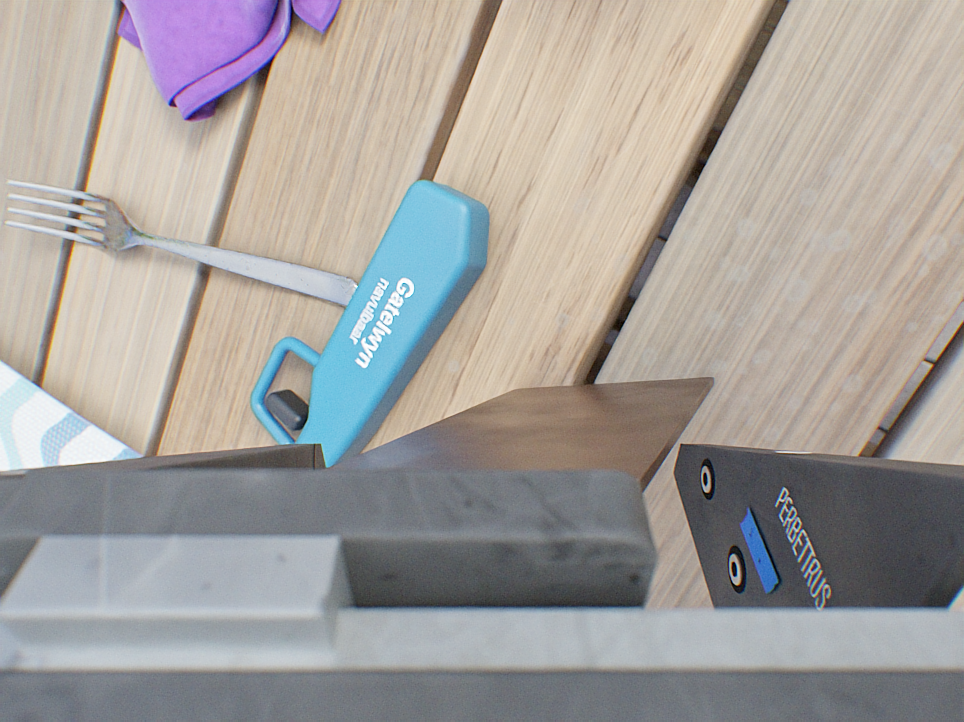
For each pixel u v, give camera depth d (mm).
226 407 307
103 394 340
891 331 195
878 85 188
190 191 299
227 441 309
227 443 309
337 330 249
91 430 326
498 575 54
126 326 327
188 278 306
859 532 81
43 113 332
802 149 198
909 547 72
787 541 101
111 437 324
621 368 229
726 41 203
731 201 208
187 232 303
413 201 229
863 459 96
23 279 355
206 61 267
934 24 181
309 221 274
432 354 259
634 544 51
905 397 836
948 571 66
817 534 92
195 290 308
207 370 308
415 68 246
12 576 54
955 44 180
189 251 290
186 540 50
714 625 50
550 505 53
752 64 220
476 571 53
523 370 244
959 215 185
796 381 207
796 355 206
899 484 74
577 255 230
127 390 332
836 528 87
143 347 324
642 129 216
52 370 354
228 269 285
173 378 324
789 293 205
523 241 237
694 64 207
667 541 230
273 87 273
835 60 192
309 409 260
